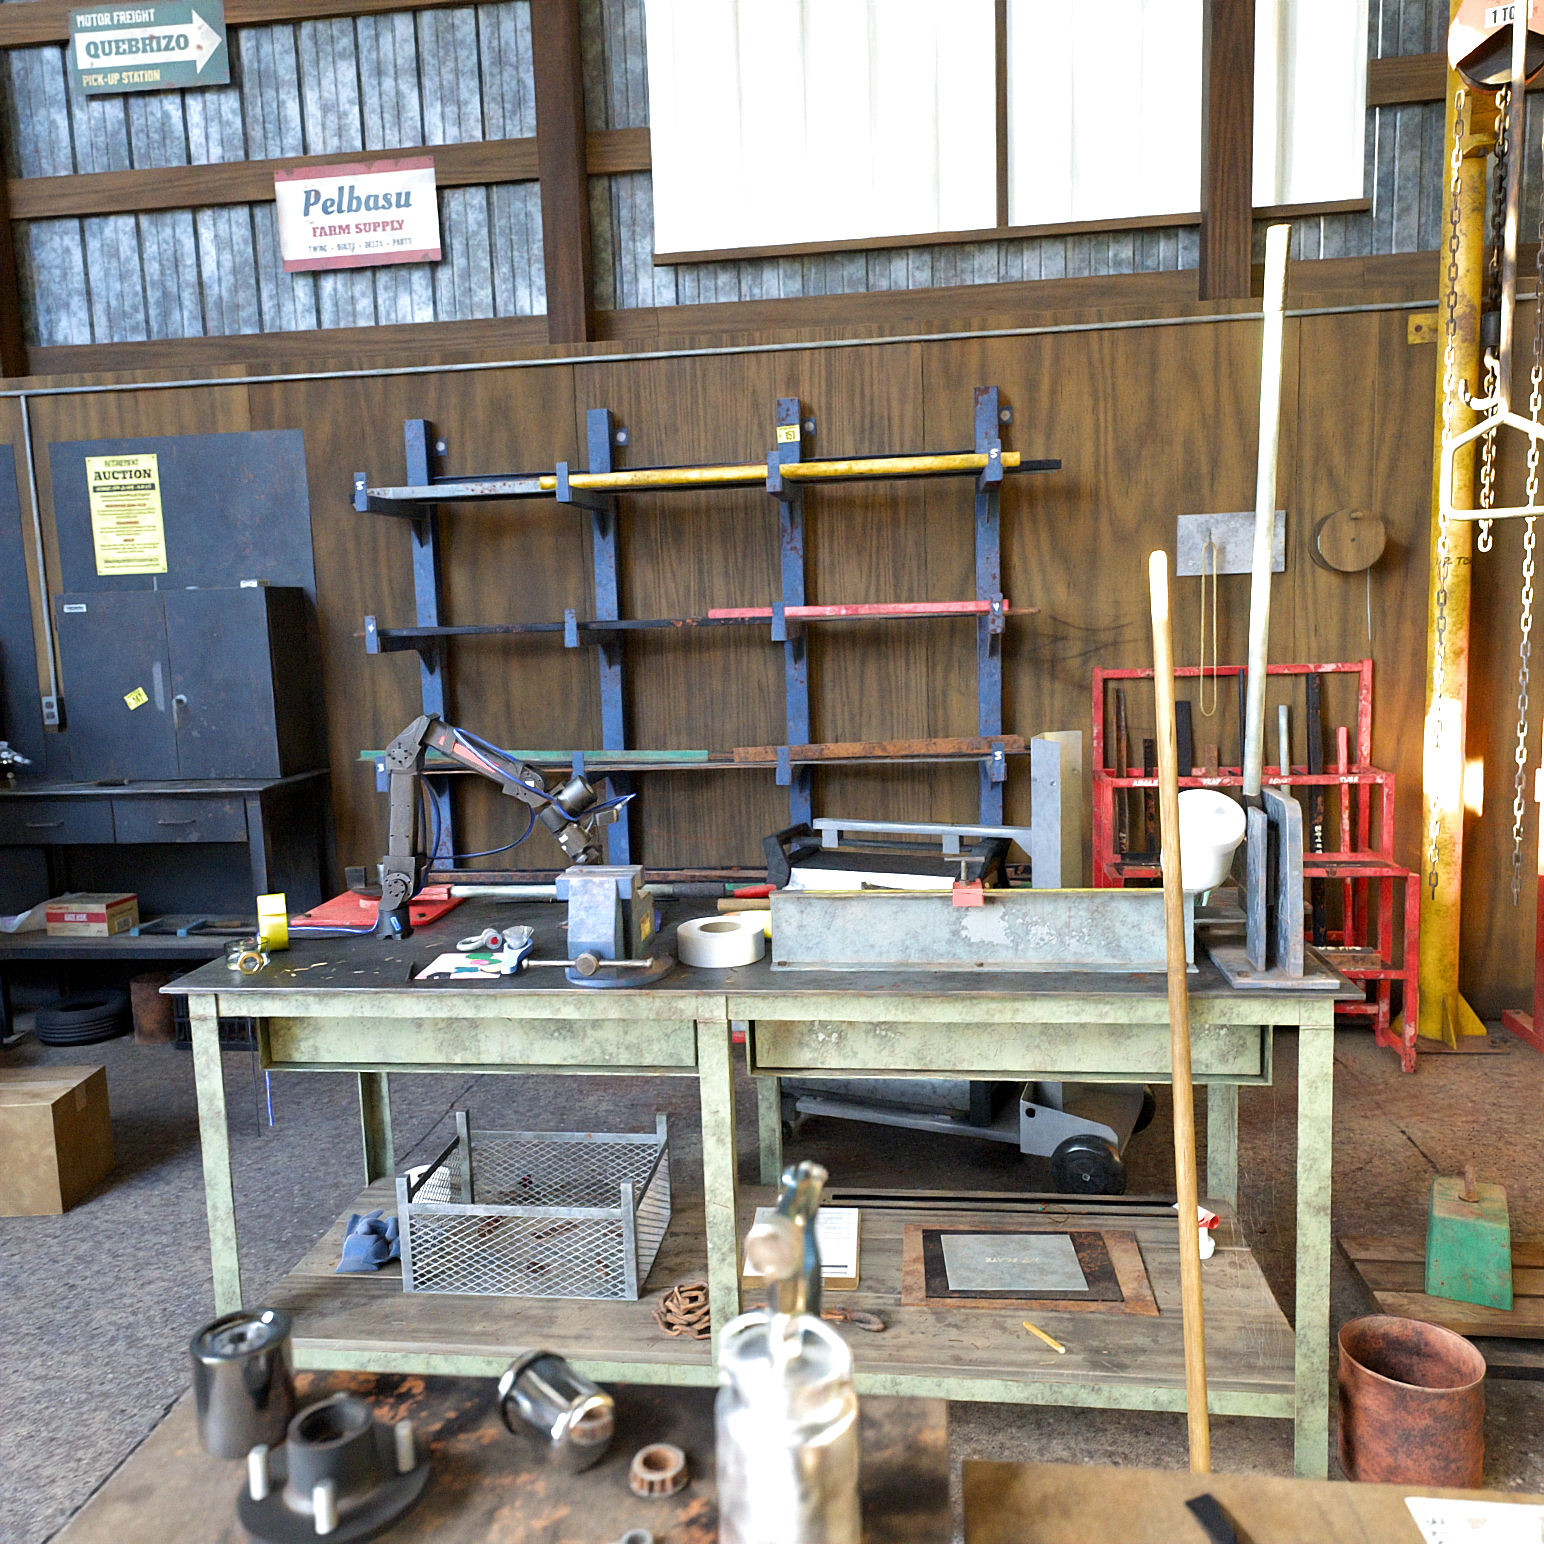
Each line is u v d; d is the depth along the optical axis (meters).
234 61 4.762
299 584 4.782
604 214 4.653
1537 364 2.359
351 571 4.752
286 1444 0.999
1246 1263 2.481
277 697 4.577
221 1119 2.299
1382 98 4.238
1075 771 3.400
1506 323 1.869
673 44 4.566
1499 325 2.407
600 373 4.538
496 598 4.691
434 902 2.794
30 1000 5.151
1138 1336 2.251
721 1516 0.877
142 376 4.763
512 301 4.737
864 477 4.187
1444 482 1.929
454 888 2.729
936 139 4.490
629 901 2.157
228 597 4.528
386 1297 2.470
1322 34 4.273
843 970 2.205
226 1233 2.326
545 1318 2.375
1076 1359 2.190
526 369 4.571
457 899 2.815
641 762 4.320
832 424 4.454
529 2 4.423
